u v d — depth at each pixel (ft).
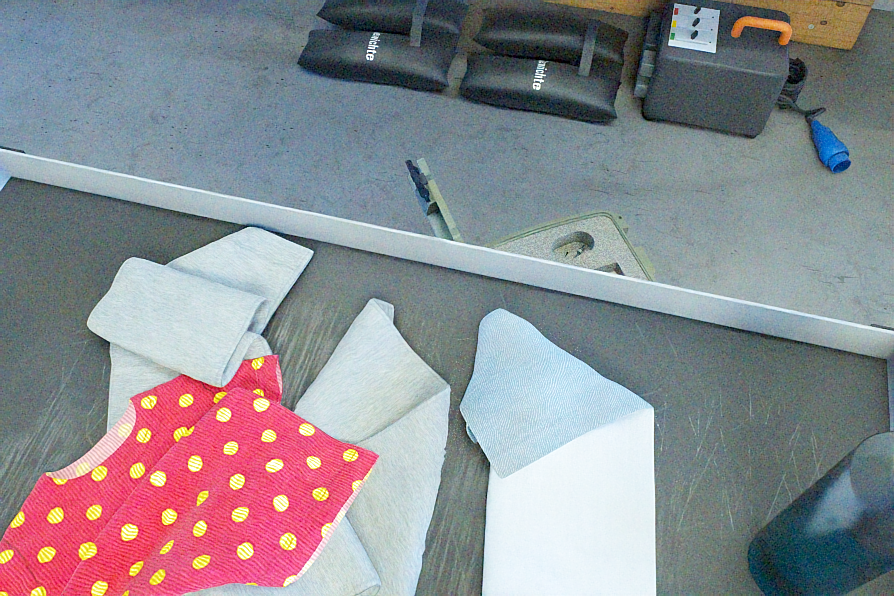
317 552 1.783
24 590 1.788
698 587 1.810
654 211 5.822
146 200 2.413
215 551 1.731
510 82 6.179
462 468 1.964
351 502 1.862
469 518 1.897
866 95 6.470
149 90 6.518
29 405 2.059
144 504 1.856
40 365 2.122
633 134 6.240
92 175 2.373
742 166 6.057
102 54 6.756
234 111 6.386
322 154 6.133
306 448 1.925
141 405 2.020
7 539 1.859
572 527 1.871
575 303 2.225
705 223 5.761
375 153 6.137
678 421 2.031
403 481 1.887
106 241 2.345
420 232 5.722
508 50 6.643
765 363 2.121
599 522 1.881
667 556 1.848
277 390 2.040
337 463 1.922
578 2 7.018
